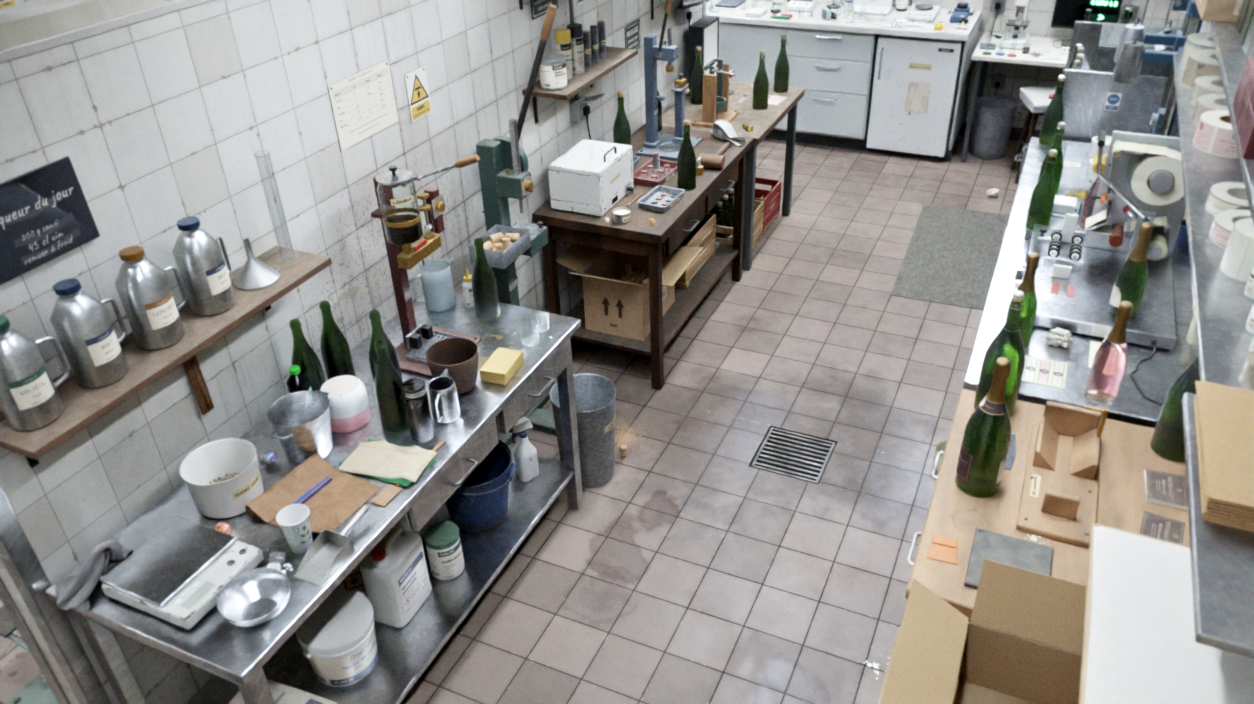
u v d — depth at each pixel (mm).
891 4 6665
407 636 2971
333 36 2842
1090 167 4073
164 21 2307
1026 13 6463
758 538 3564
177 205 2450
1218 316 1968
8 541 2200
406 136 3258
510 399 2953
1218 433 1476
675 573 3428
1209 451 1440
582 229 4077
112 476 2434
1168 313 3091
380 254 3257
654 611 3281
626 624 3237
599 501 3768
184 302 2391
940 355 4568
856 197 6160
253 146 2643
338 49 2872
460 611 3050
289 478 2598
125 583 2238
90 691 2500
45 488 2266
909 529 3578
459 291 3763
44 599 2318
